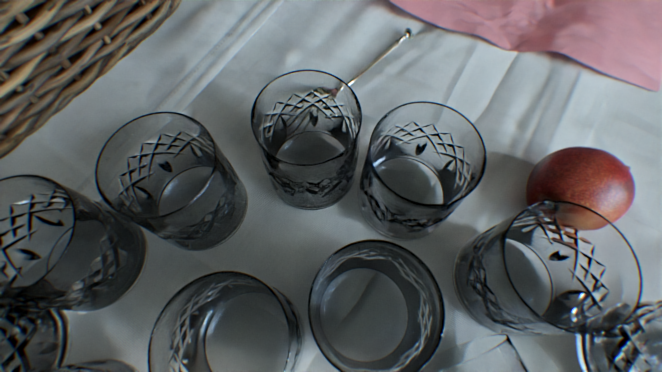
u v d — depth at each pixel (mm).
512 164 335
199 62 375
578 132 347
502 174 331
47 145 342
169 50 382
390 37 390
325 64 377
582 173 260
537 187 278
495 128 349
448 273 299
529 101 360
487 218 316
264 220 316
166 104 356
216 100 361
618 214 263
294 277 298
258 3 404
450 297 292
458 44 386
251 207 320
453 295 293
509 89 365
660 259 303
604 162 260
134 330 284
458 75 371
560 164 271
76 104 359
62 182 328
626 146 341
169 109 354
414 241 309
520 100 360
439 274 299
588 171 259
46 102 334
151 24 379
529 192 287
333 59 379
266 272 300
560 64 376
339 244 308
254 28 390
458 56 380
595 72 372
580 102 359
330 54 381
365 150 341
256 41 388
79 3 303
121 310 289
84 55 341
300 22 397
